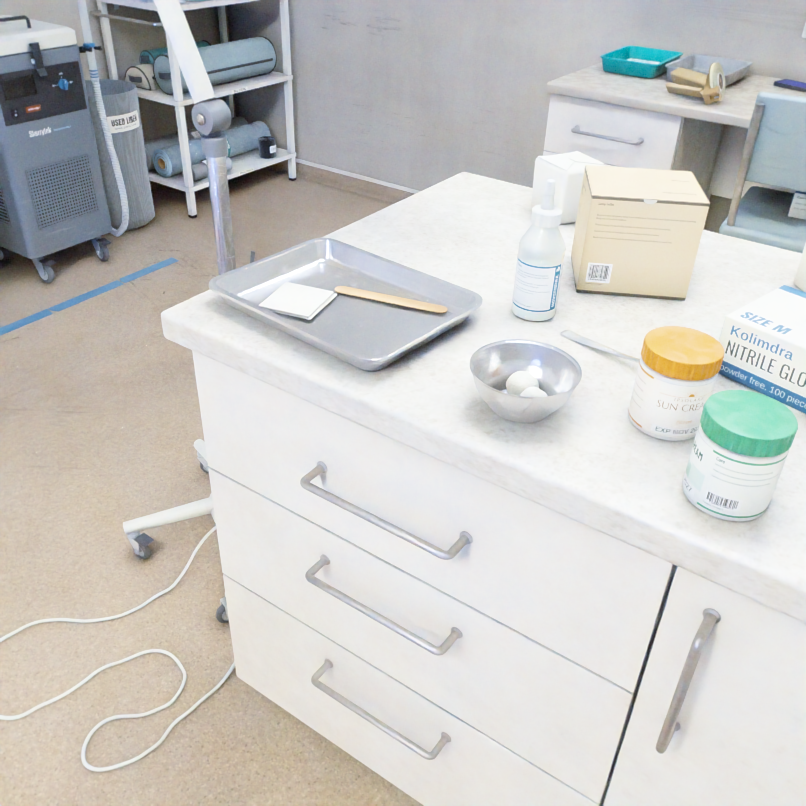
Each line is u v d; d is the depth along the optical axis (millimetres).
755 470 642
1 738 1358
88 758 1333
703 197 965
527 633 868
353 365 861
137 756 1334
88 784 1296
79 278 2837
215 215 1372
